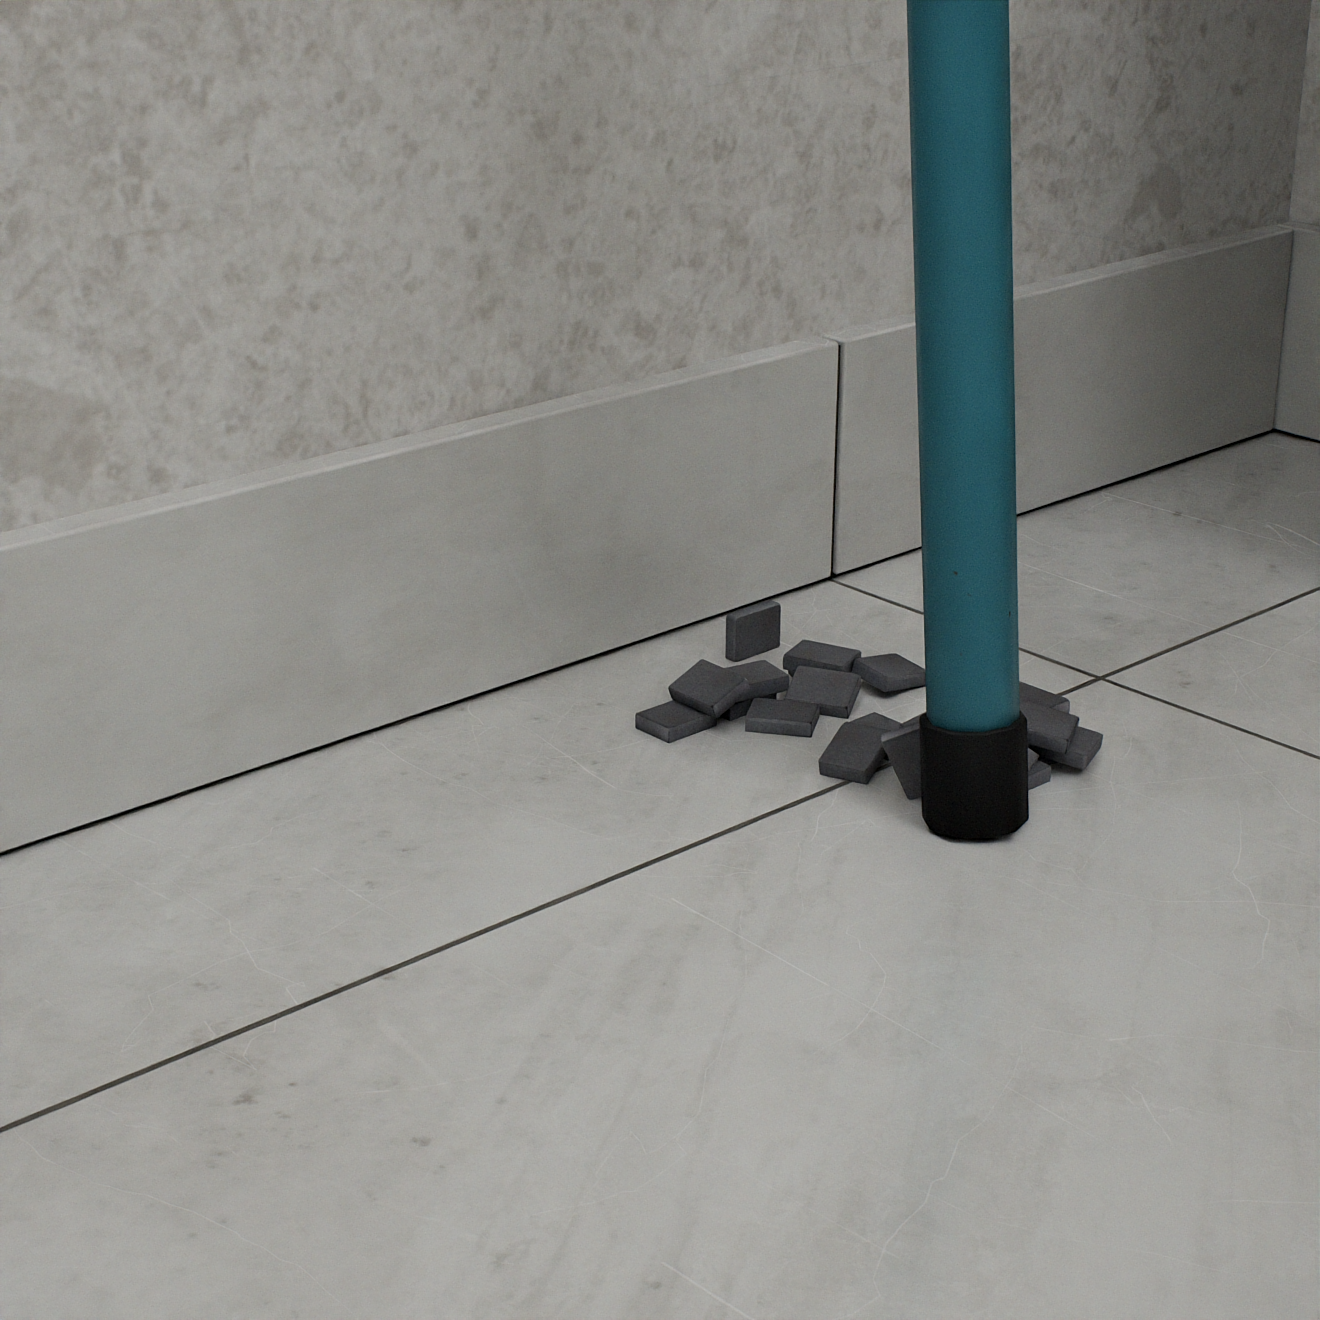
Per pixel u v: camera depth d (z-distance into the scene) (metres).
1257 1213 0.506
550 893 0.633
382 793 0.688
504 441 0.726
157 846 0.657
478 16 0.691
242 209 0.656
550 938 0.611
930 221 0.613
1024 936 0.614
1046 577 0.852
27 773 0.646
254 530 0.674
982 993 0.588
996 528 0.636
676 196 0.762
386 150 0.682
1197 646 0.794
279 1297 0.478
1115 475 0.942
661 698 0.752
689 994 0.586
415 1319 0.472
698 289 0.780
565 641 0.767
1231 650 0.791
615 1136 0.530
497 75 0.701
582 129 0.728
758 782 0.696
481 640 0.743
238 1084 0.548
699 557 0.798
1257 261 0.966
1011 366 0.629
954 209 0.609
